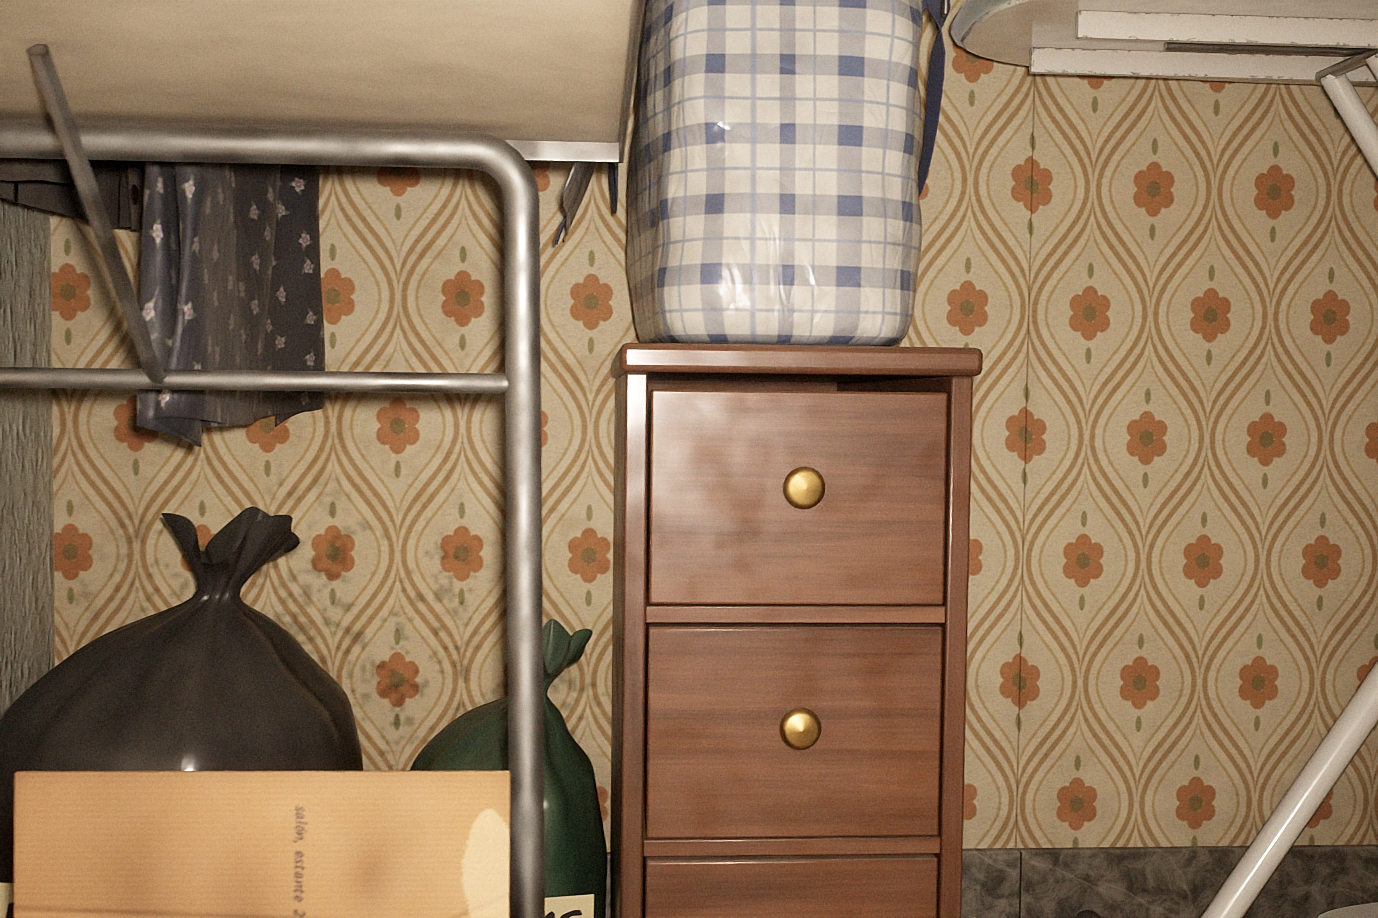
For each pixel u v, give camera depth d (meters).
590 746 1.403
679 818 0.939
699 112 0.976
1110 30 1.088
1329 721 1.453
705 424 0.927
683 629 0.933
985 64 1.396
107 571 1.363
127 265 1.350
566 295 1.379
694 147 0.984
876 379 1.156
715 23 0.983
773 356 0.916
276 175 1.160
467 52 0.616
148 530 1.364
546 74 0.657
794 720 0.912
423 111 0.747
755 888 0.945
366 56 0.626
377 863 0.741
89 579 1.362
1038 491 1.421
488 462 1.382
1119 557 1.430
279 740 1.071
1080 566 1.428
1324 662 1.450
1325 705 1.452
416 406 1.375
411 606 1.384
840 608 0.941
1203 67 1.212
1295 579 1.443
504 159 0.777
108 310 1.351
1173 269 1.419
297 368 1.299
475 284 1.373
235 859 0.737
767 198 0.972
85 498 1.358
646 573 1.022
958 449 0.939
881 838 0.952
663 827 0.939
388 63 0.639
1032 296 1.410
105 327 1.351
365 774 0.740
